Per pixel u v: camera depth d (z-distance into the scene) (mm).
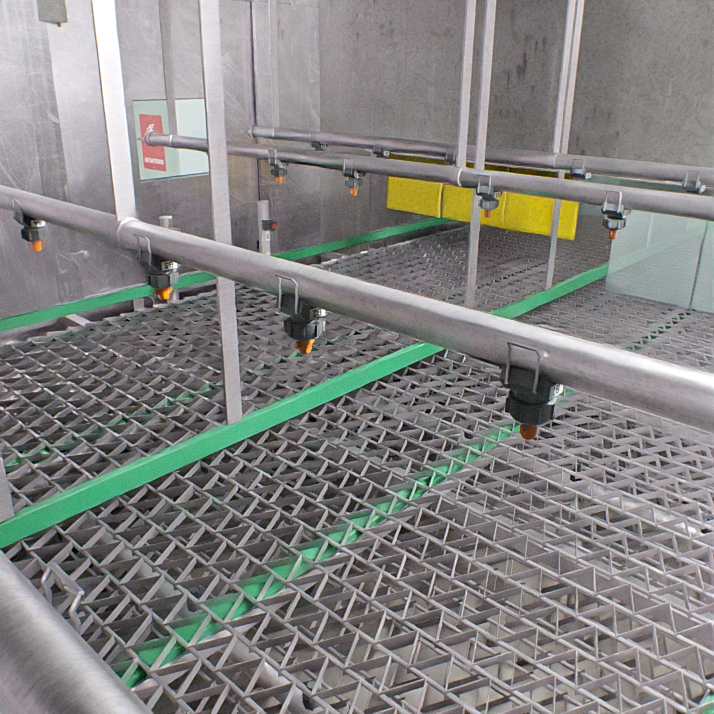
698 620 901
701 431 1277
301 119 2502
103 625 813
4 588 235
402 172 1342
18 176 1837
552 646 1048
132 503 1043
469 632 810
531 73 1966
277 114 2077
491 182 1215
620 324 1980
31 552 939
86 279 2080
